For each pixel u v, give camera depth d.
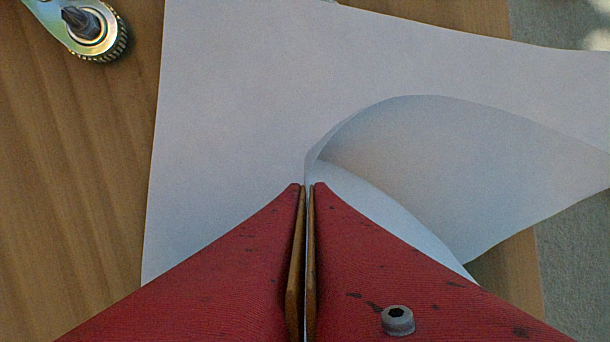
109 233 0.148
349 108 0.153
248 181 0.149
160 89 0.143
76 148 0.143
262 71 0.148
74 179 0.144
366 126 0.128
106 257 0.148
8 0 0.135
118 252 0.149
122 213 0.148
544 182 0.134
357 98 0.154
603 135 0.161
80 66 0.141
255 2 0.144
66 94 0.141
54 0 0.126
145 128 0.147
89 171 0.144
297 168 0.151
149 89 0.145
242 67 0.147
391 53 0.156
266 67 0.148
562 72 0.173
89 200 0.145
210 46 0.144
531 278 0.184
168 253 0.149
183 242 0.149
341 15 0.150
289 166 0.151
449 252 0.130
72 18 0.114
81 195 0.145
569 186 0.134
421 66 0.161
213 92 0.146
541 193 0.136
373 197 0.128
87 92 0.142
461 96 0.167
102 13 0.129
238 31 0.145
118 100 0.144
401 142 0.136
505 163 0.133
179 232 0.148
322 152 0.142
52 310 0.147
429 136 0.133
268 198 0.150
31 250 0.144
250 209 0.149
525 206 0.139
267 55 0.147
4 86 0.137
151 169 0.145
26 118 0.139
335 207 0.072
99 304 0.150
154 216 0.147
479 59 0.167
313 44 0.149
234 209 0.149
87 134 0.143
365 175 0.147
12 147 0.139
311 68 0.150
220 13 0.142
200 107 0.146
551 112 0.171
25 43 0.137
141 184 0.148
